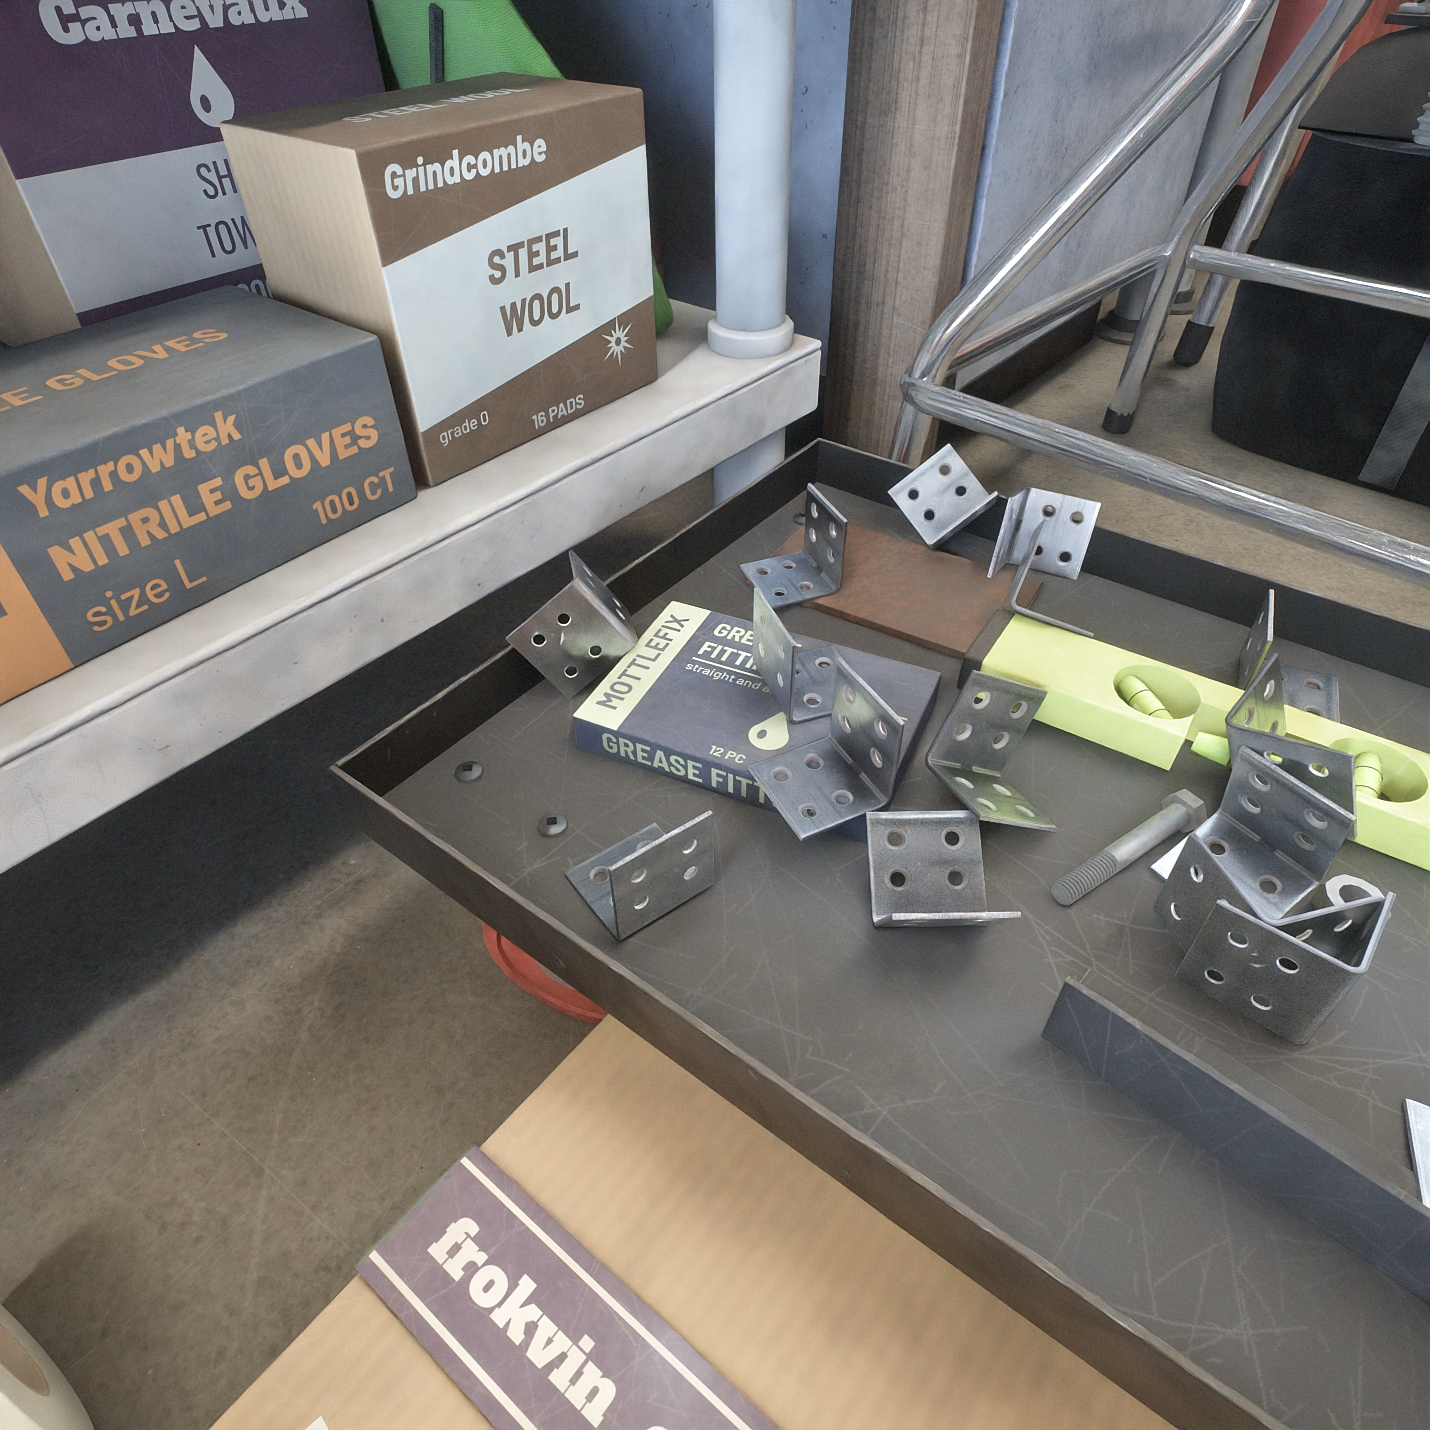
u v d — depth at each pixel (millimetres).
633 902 309
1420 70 696
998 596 461
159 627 359
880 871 329
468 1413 259
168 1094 427
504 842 354
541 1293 278
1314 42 594
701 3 710
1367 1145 262
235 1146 409
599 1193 302
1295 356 809
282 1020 454
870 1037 293
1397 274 732
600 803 369
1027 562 407
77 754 328
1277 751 308
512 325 434
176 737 355
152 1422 335
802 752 360
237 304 412
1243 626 448
